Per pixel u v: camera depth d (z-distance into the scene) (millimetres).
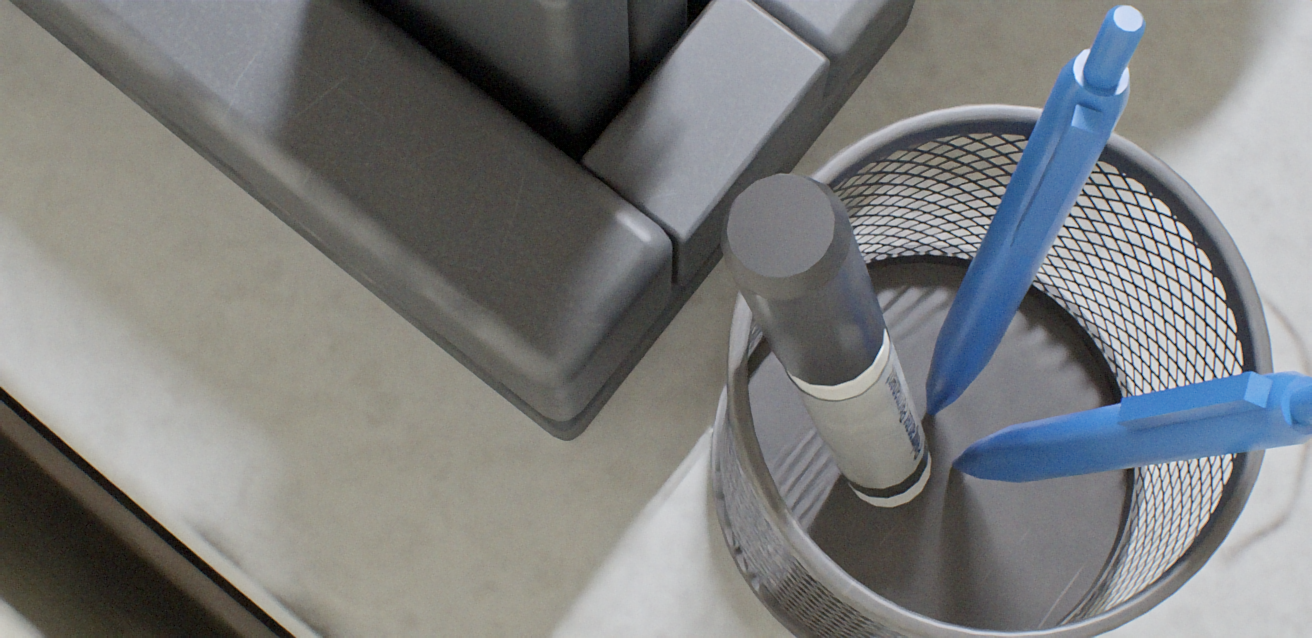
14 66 425
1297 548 405
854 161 320
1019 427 369
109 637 555
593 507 407
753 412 408
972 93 424
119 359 412
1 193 420
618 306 353
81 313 414
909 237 418
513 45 344
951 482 405
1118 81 291
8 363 412
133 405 411
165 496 407
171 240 418
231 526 406
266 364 412
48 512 735
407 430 410
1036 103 424
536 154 357
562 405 368
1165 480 408
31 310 414
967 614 400
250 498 407
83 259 417
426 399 411
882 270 414
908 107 424
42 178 420
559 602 403
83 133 422
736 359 313
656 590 403
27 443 947
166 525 409
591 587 403
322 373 412
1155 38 427
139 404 411
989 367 410
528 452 409
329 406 411
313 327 414
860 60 395
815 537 403
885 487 381
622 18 341
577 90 350
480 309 352
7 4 428
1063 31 427
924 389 409
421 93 359
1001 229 331
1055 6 428
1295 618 402
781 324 286
